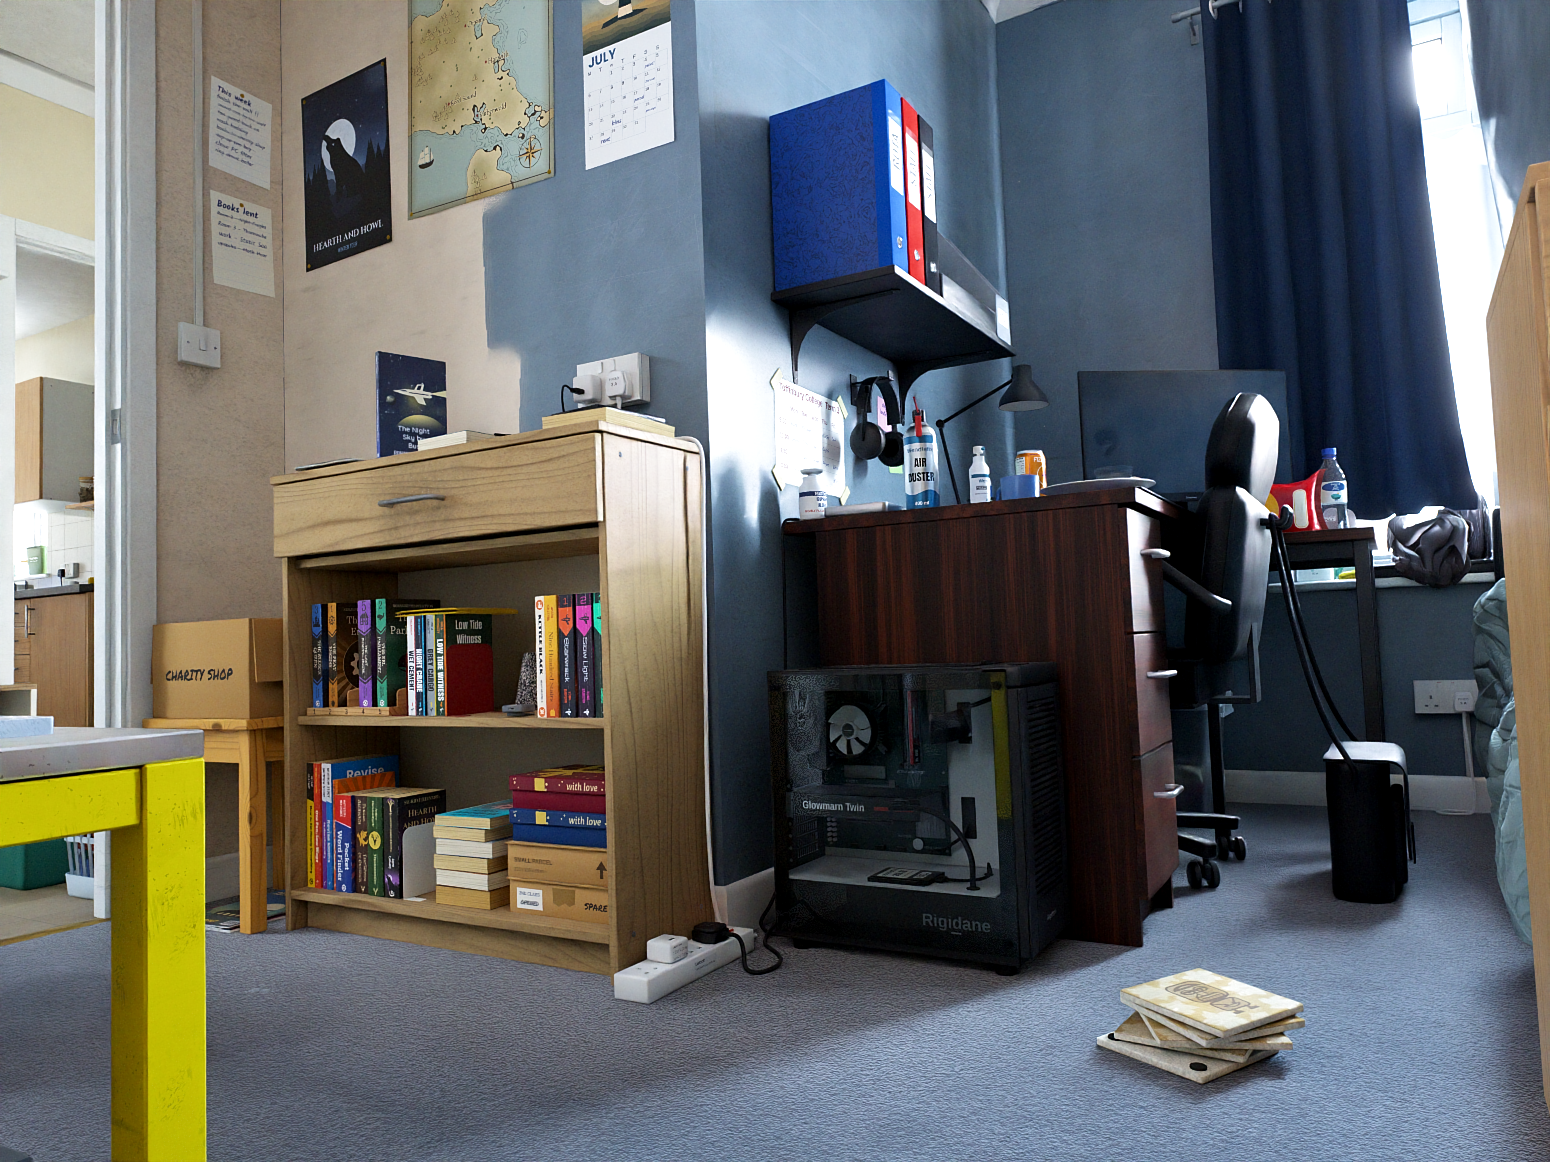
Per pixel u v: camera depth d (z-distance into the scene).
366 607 1.963
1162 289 3.203
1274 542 2.080
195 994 0.587
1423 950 1.626
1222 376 2.744
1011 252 3.446
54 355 6.516
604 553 1.632
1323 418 2.934
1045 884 1.622
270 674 2.018
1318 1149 1.026
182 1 2.336
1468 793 2.760
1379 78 2.799
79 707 5.186
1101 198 3.304
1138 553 1.784
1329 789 1.954
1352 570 2.941
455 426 2.202
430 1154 1.082
